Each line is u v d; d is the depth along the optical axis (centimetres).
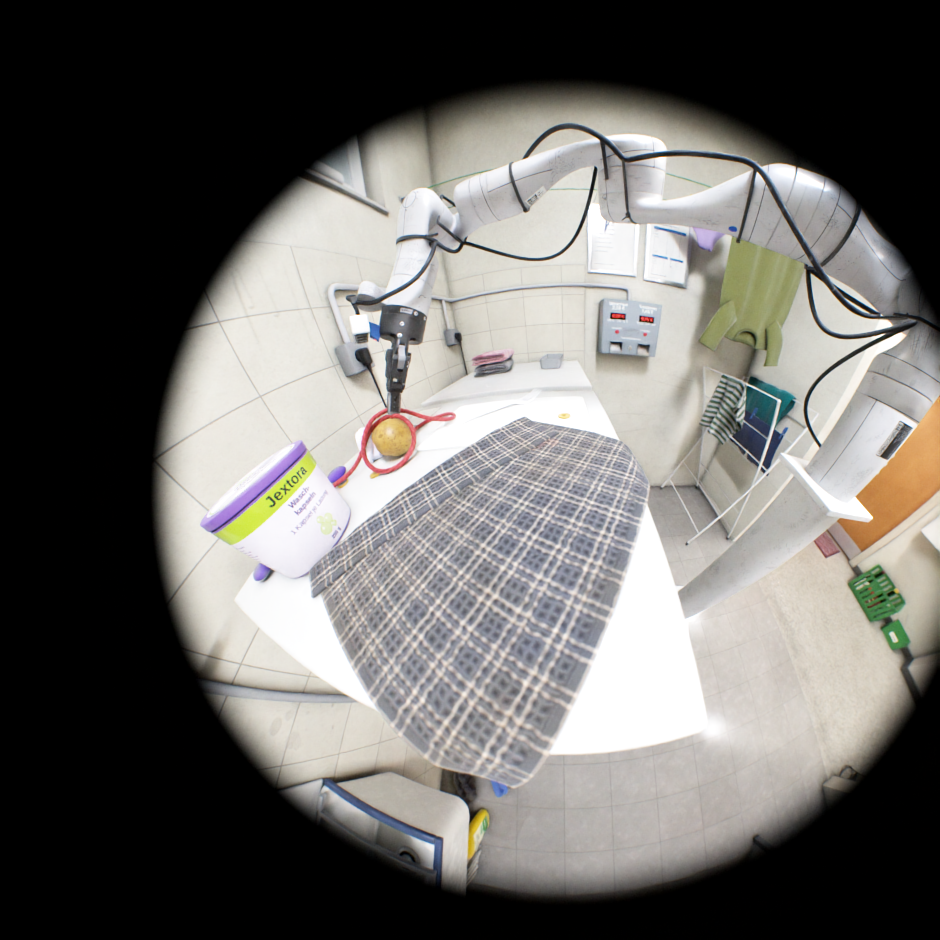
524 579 13.6
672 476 159.1
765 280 37.8
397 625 10.3
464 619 11.3
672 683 8.2
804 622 67.7
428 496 19.8
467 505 19.1
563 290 71.3
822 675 42.8
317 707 14.3
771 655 62.0
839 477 14.0
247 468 12.5
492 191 10.1
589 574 13.7
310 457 12.7
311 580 10.9
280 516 8.7
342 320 25.3
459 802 16.3
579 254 58.8
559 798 32.9
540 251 57.6
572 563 14.4
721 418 82.9
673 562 114.0
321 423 27.2
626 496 19.4
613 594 12.6
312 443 25.6
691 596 49.7
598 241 53.8
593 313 79.7
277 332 12.4
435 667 8.7
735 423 78.0
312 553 11.9
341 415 32.3
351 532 15.3
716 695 56.7
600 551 15.1
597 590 12.8
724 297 48.6
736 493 117.3
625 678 8.8
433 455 27.3
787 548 23.1
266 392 13.9
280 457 9.4
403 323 18.5
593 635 10.7
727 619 83.0
